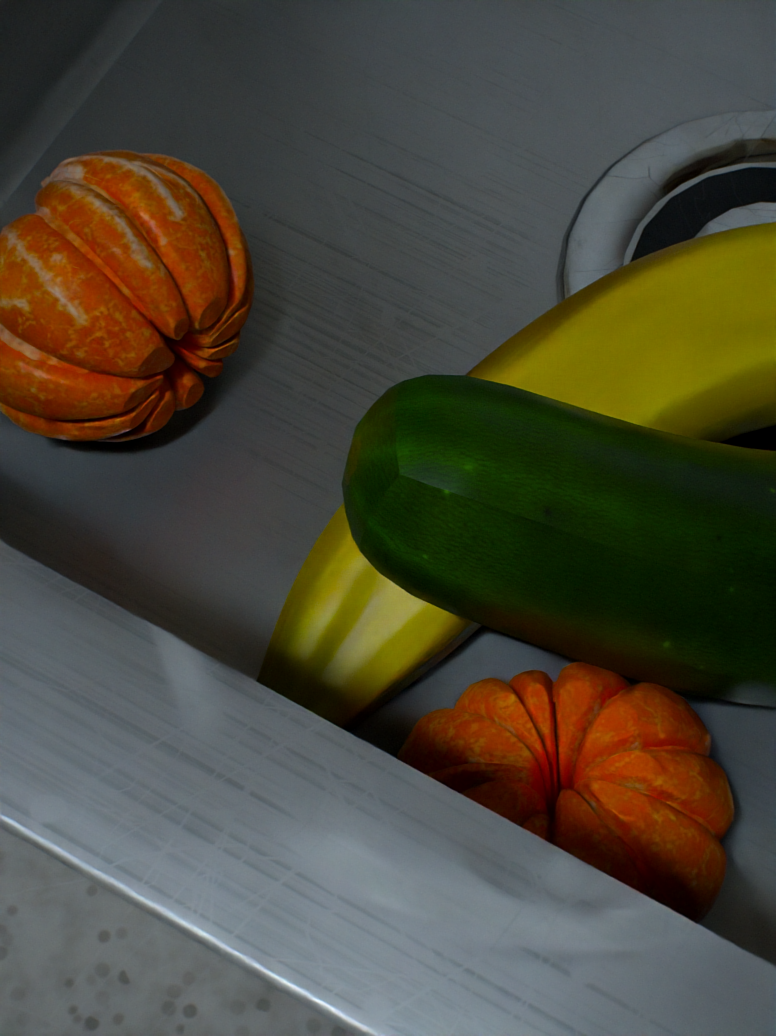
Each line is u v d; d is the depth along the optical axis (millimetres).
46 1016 216
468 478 360
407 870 219
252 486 442
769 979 213
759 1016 212
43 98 479
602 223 466
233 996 216
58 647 230
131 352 404
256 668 425
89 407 410
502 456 362
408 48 488
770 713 418
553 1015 212
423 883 218
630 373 410
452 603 373
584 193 471
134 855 220
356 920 217
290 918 217
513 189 471
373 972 215
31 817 222
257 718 226
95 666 229
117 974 217
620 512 365
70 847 221
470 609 374
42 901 221
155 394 420
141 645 230
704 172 472
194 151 478
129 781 224
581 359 410
